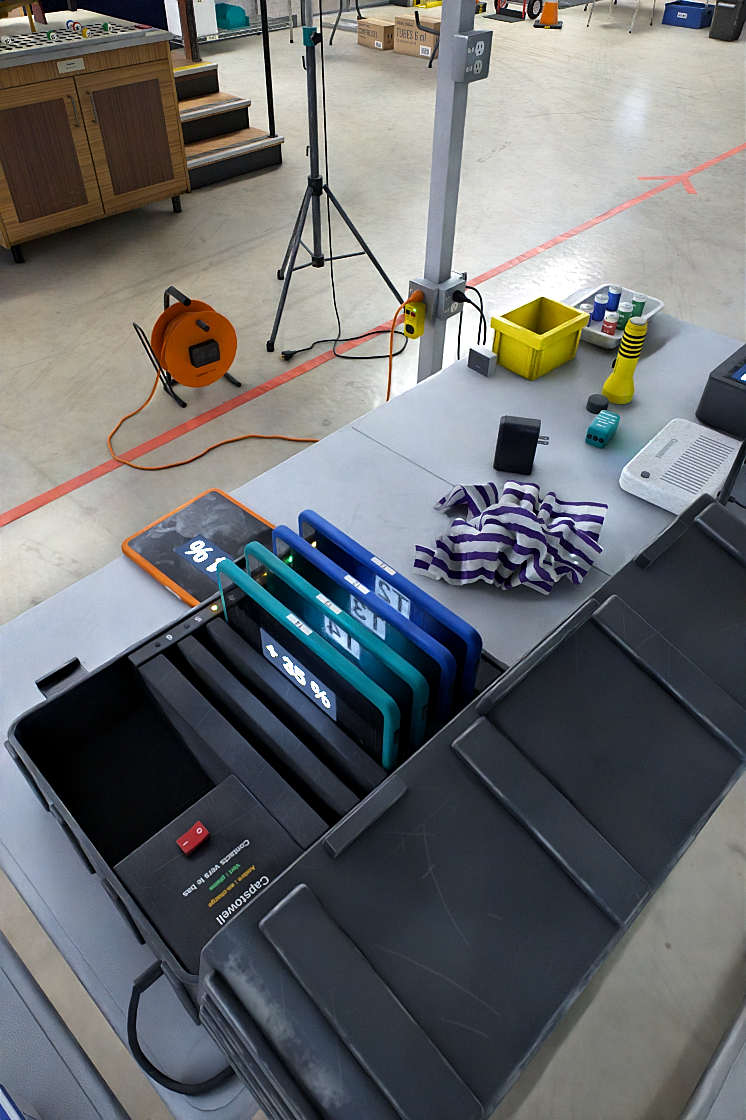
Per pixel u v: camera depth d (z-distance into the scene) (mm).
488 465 1178
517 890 313
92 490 2269
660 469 1118
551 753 351
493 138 4829
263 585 768
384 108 5299
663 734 368
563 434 1240
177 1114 588
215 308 3117
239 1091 596
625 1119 1184
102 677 749
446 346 2915
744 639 411
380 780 664
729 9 6936
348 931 291
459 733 347
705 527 450
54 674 813
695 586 426
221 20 6395
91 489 2272
